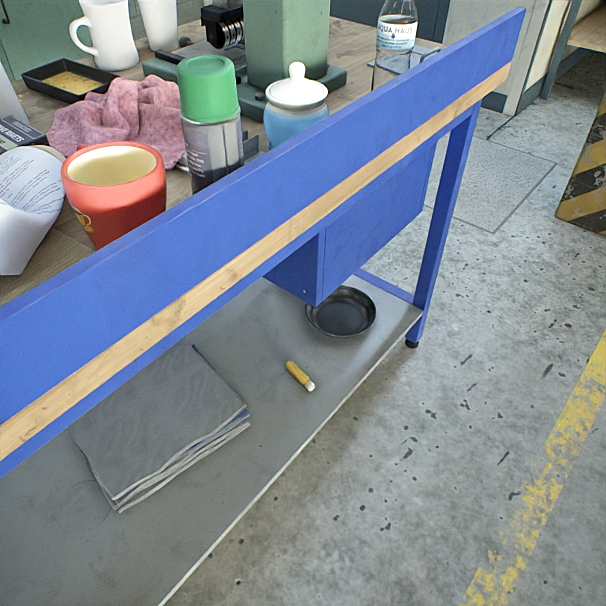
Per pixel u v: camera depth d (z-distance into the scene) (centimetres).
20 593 100.5
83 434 116.3
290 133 75.7
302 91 74.0
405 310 154.8
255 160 60.0
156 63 99.7
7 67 230.3
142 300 53.6
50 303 44.8
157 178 56.8
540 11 251.0
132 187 54.5
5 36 224.2
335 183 74.0
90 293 47.8
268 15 81.6
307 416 128.7
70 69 102.8
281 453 121.6
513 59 270.3
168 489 115.4
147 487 114.2
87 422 118.6
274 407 130.6
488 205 224.9
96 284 47.9
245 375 137.7
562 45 281.0
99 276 47.7
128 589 101.0
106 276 48.4
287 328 149.6
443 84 87.5
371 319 148.7
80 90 96.5
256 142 76.0
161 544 107.0
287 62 85.0
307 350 143.8
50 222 61.7
